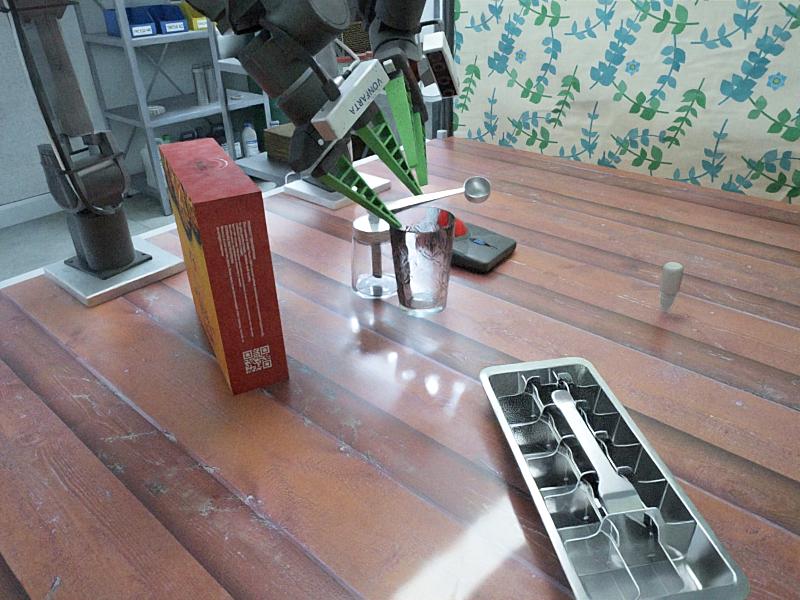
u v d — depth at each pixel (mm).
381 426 600
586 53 1199
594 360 684
